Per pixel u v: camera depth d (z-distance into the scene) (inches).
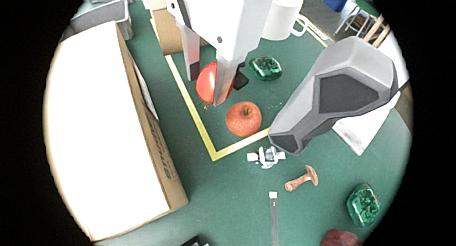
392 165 11.70
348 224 9.58
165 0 11.90
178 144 11.44
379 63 4.47
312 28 19.41
